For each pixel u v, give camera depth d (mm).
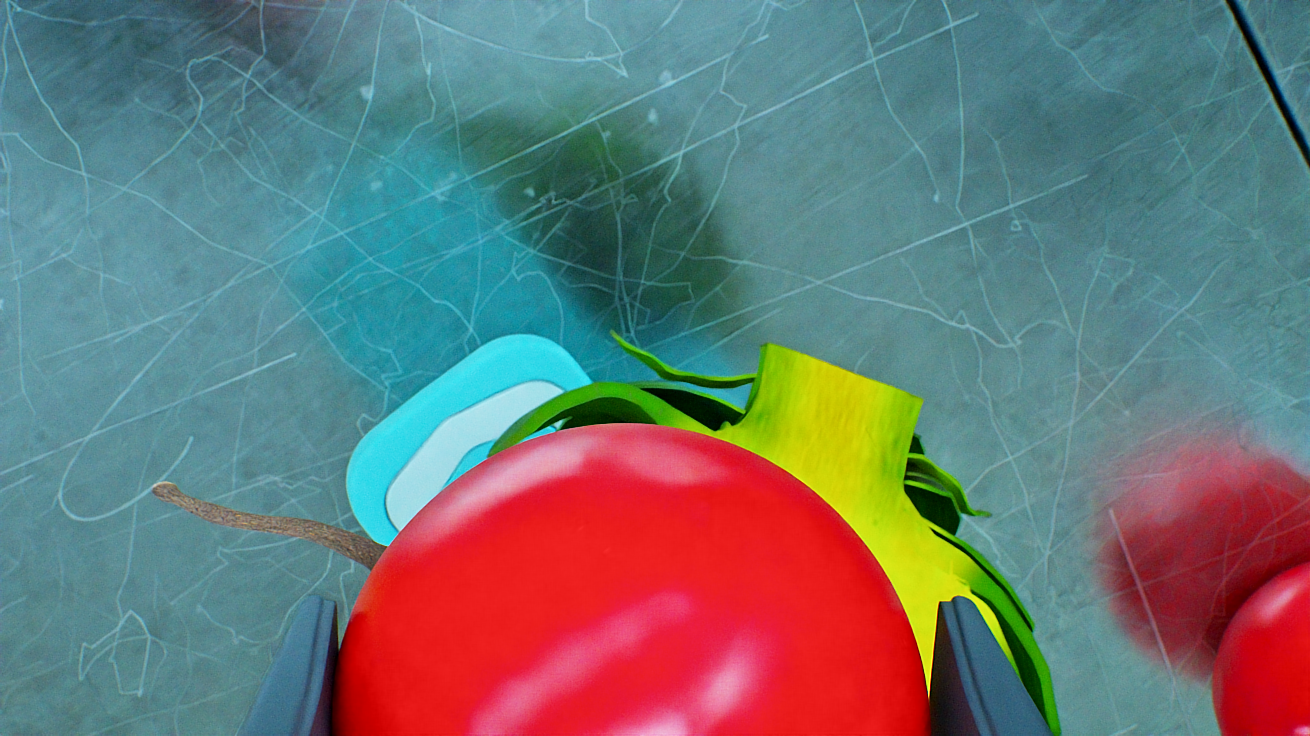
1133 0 399
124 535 392
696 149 389
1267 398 441
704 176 392
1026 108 402
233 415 388
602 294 396
